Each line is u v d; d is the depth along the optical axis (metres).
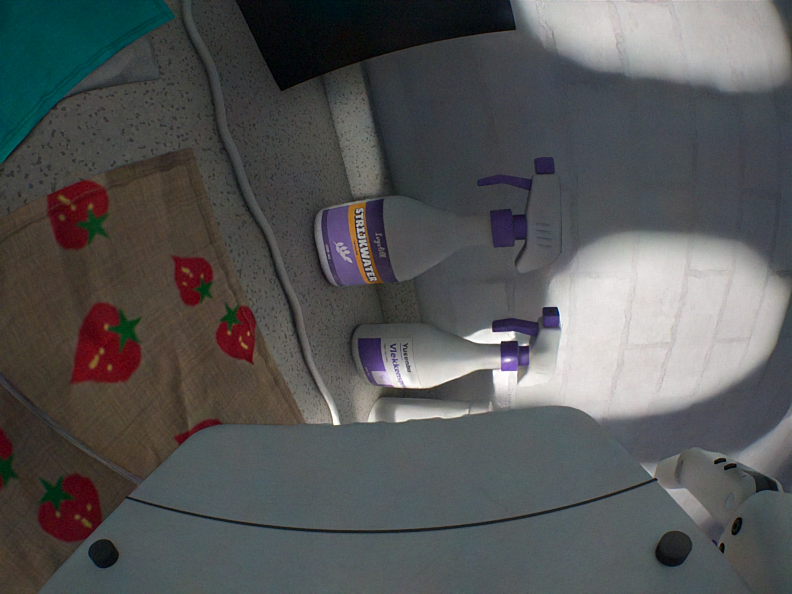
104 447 0.117
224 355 0.203
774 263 0.229
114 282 0.131
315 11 0.186
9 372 0.075
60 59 0.072
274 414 0.246
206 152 0.184
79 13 0.068
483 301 0.424
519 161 0.319
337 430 0.059
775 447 0.335
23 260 0.083
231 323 0.210
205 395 0.185
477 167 0.338
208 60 0.164
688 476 0.062
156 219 0.153
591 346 0.403
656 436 0.439
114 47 0.100
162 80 0.140
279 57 0.222
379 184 0.367
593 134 0.274
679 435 0.420
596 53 0.223
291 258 0.276
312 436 0.057
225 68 0.186
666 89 0.209
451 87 0.298
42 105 0.074
